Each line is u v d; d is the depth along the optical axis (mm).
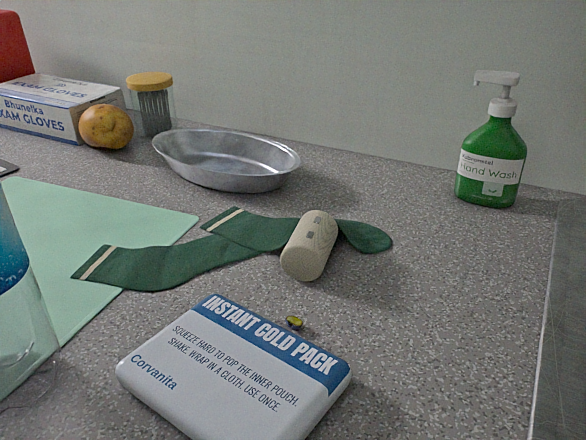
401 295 514
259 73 826
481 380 422
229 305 464
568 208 649
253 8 777
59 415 397
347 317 487
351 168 762
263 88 836
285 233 605
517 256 569
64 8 948
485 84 678
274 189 708
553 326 469
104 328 477
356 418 391
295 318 474
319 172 752
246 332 434
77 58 994
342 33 732
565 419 387
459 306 499
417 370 431
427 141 752
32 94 862
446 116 722
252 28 793
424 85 715
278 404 372
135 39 908
